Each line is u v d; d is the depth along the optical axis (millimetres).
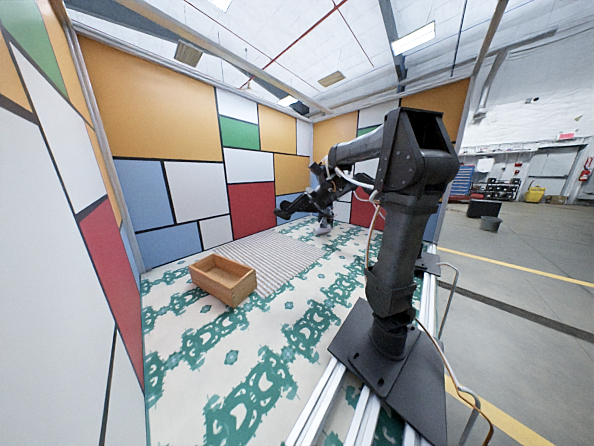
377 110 931
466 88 682
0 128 112
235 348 352
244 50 7612
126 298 329
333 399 263
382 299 289
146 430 240
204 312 445
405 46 5752
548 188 5936
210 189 774
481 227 3300
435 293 506
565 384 887
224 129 779
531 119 5899
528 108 5906
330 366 294
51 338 107
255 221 1008
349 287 536
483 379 912
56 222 149
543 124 5756
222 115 761
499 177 6567
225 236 871
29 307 97
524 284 1671
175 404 267
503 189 6146
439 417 228
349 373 306
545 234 2975
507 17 5541
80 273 169
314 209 487
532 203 5812
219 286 461
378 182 252
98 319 181
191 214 729
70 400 109
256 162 945
